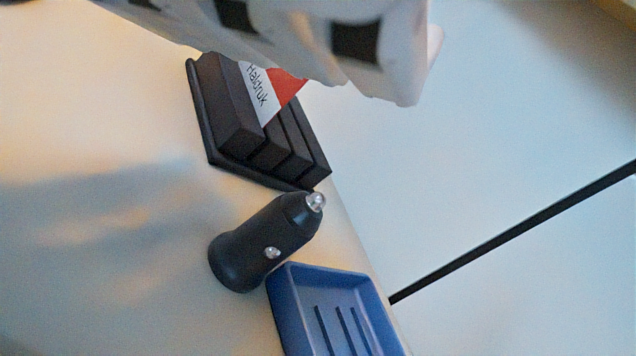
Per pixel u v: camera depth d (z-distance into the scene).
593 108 0.197
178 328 0.113
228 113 0.180
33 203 0.103
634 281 0.170
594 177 0.189
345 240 0.239
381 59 0.053
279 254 0.132
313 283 0.177
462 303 0.211
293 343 0.137
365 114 0.290
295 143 0.207
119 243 0.116
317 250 0.205
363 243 0.261
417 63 0.068
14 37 0.134
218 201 0.166
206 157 0.179
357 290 0.202
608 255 0.177
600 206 0.184
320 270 0.168
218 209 0.162
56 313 0.091
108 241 0.113
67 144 0.123
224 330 0.126
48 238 0.101
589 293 0.178
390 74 0.060
